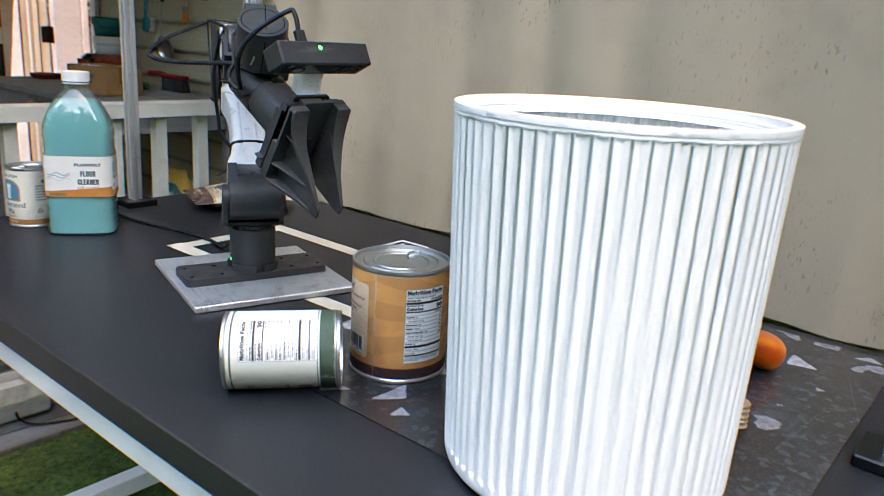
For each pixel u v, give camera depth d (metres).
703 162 0.465
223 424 0.674
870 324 0.949
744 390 0.566
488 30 1.252
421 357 0.770
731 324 0.515
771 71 0.987
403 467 0.624
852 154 0.931
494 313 0.537
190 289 0.986
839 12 0.919
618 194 0.472
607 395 0.512
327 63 0.814
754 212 0.493
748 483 0.629
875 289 0.939
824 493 0.624
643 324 0.494
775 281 1.024
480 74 1.279
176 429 0.661
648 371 0.506
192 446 0.636
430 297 0.757
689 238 0.480
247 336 0.706
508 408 0.546
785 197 0.524
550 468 0.538
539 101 0.690
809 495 0.617
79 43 4.398
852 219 0.939
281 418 0.691
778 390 0.810
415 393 0.752
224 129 2.867
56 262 1.089
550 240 0.496
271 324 0.716
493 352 0.544
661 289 0.489
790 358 0.899
